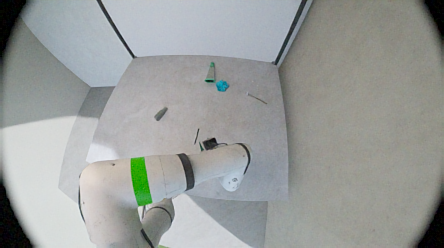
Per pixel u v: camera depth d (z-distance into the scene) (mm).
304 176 730
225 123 881
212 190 696
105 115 871
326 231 393
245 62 1150
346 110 456
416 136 125
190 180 271
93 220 110
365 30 285
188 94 974
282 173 745
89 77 1585
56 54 883
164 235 1037
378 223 168
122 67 1439
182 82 1024
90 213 114
